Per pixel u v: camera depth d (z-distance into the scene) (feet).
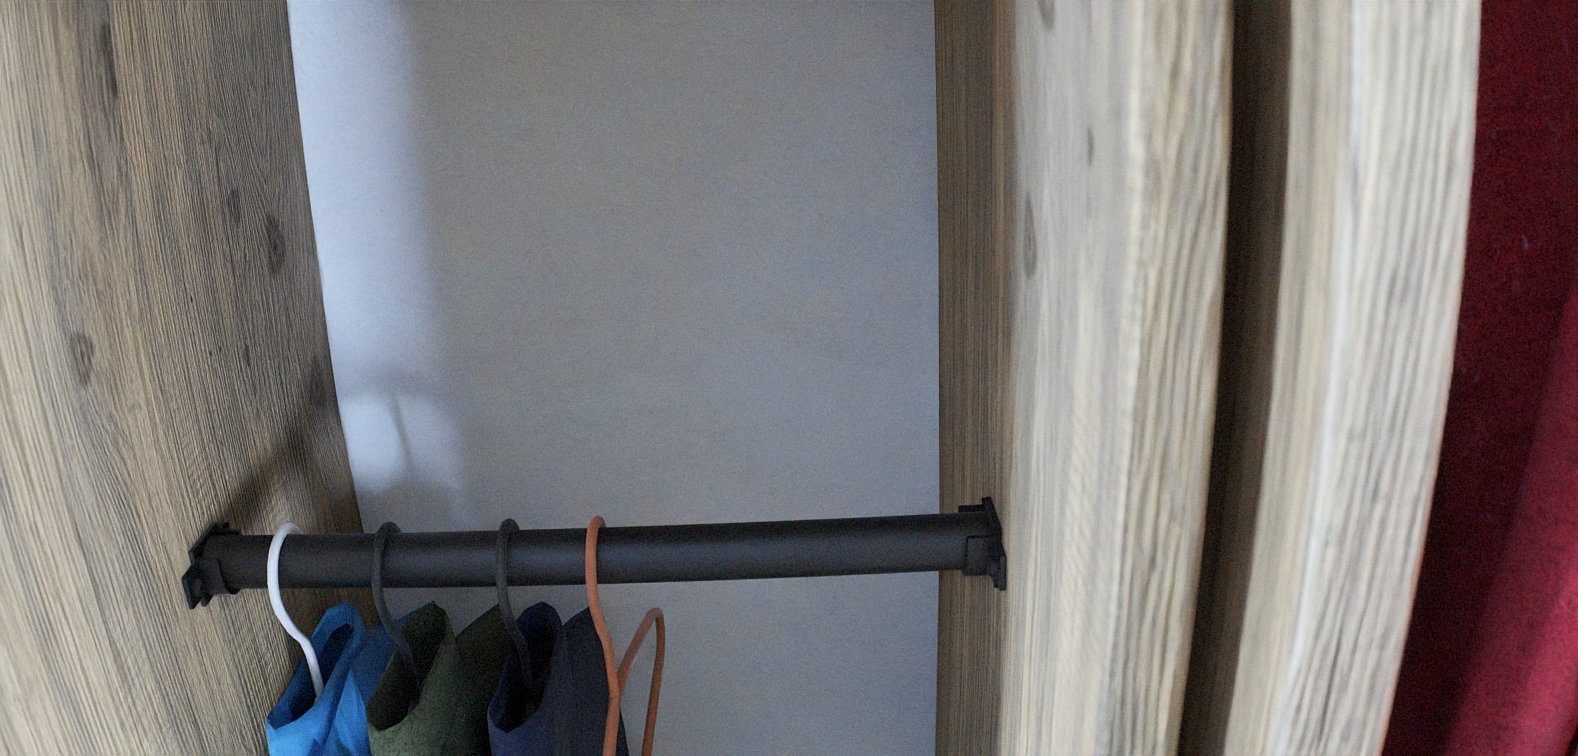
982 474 2.119
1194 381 1.159
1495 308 1.570
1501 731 1.323
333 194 2.596
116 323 1.744
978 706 2.247
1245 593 1.284
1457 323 1.607
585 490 2.832
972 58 1.990
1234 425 1.310
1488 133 1.479
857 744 3.071
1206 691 1.418
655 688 2.642
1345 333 1.039
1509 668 1.313
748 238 2.631
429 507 2.850
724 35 2.485
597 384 2.744
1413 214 1.000
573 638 2.465
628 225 2.622
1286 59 1.095
